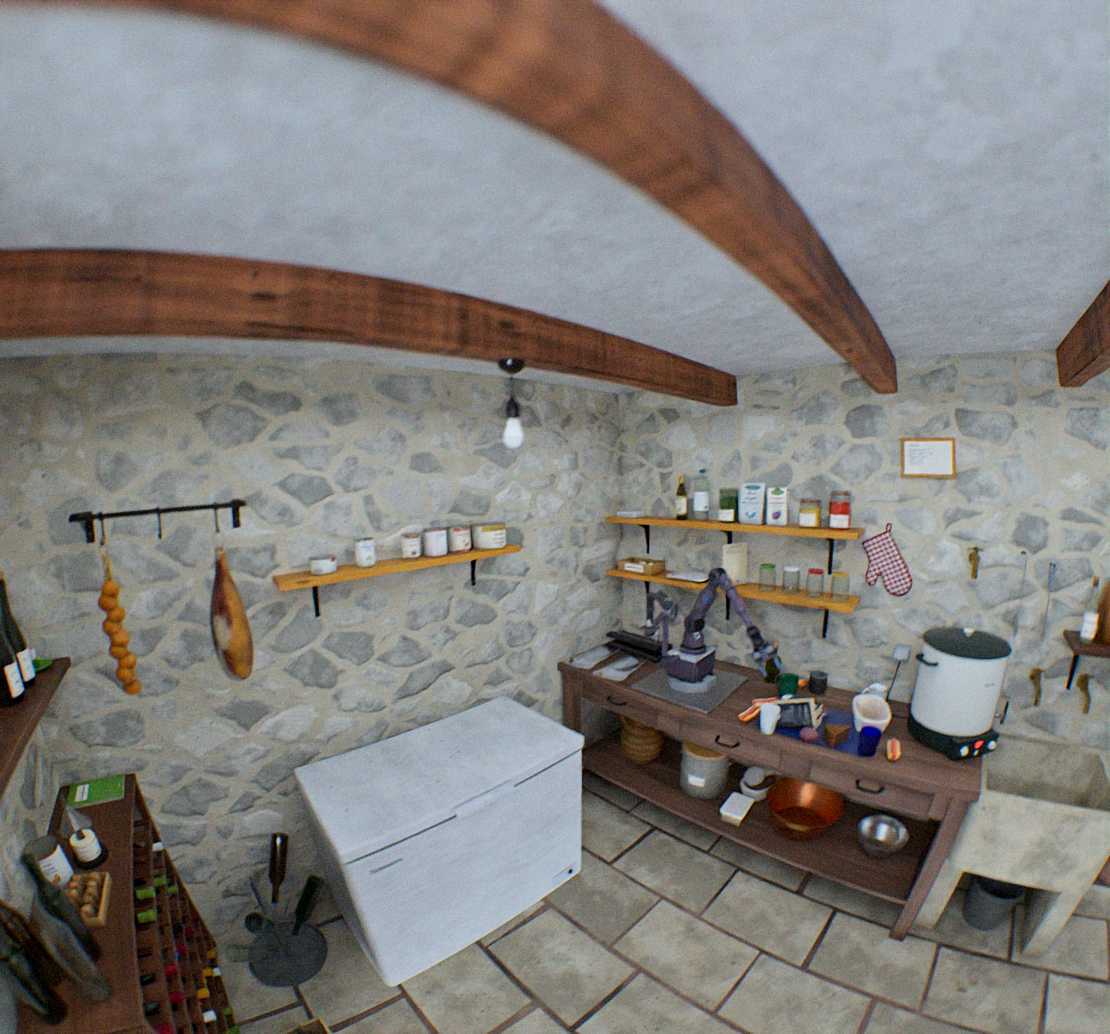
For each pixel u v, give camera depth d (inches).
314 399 63.33
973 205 19.95
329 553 66.33
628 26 12.52
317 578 59.07
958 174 17.50
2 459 34.57
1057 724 43.61
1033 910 33.43
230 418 55.35
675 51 13.96
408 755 64.48
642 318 53.59
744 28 11.94
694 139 15.24
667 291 44.50
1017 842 34.39
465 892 55.02
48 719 37.96
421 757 64.08
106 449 44.27
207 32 9.70
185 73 11.37
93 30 6.91
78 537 42.22
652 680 86.55
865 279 36.10
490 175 24.36
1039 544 47.78
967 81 10.52
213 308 28.94
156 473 49.07
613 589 112.13
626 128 13.51
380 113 17.60
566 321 54.21
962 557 57.85
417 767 61.42
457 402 80.16
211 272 28.34
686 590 100.64
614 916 62.46
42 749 35.61
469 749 66.62
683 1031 38.82
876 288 37.71
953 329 45.08
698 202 18.47
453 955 54.66
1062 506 44.56
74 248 20.68
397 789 55.92
